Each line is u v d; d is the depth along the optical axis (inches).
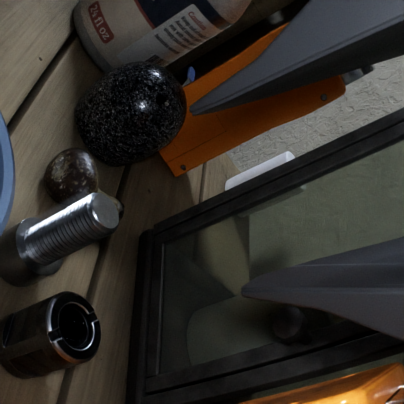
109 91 12.13
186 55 37.80
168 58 15.06
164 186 15.72
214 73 14.62
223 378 9.13
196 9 13.38
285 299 5.30
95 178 10.51
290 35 4.47
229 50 39.00
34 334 7.64
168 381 9.88
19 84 11.48
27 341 7.67
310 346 8.41
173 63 38.36
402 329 4.43
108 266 11.79
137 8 13.57
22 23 12.47
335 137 22.97
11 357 7.90
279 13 38.06
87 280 10.96
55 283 10.07
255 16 35.14
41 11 13.46
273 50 4.63
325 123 24.23
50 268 9.05
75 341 8.27
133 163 14.68
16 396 8.13
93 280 11.41
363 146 10.19
